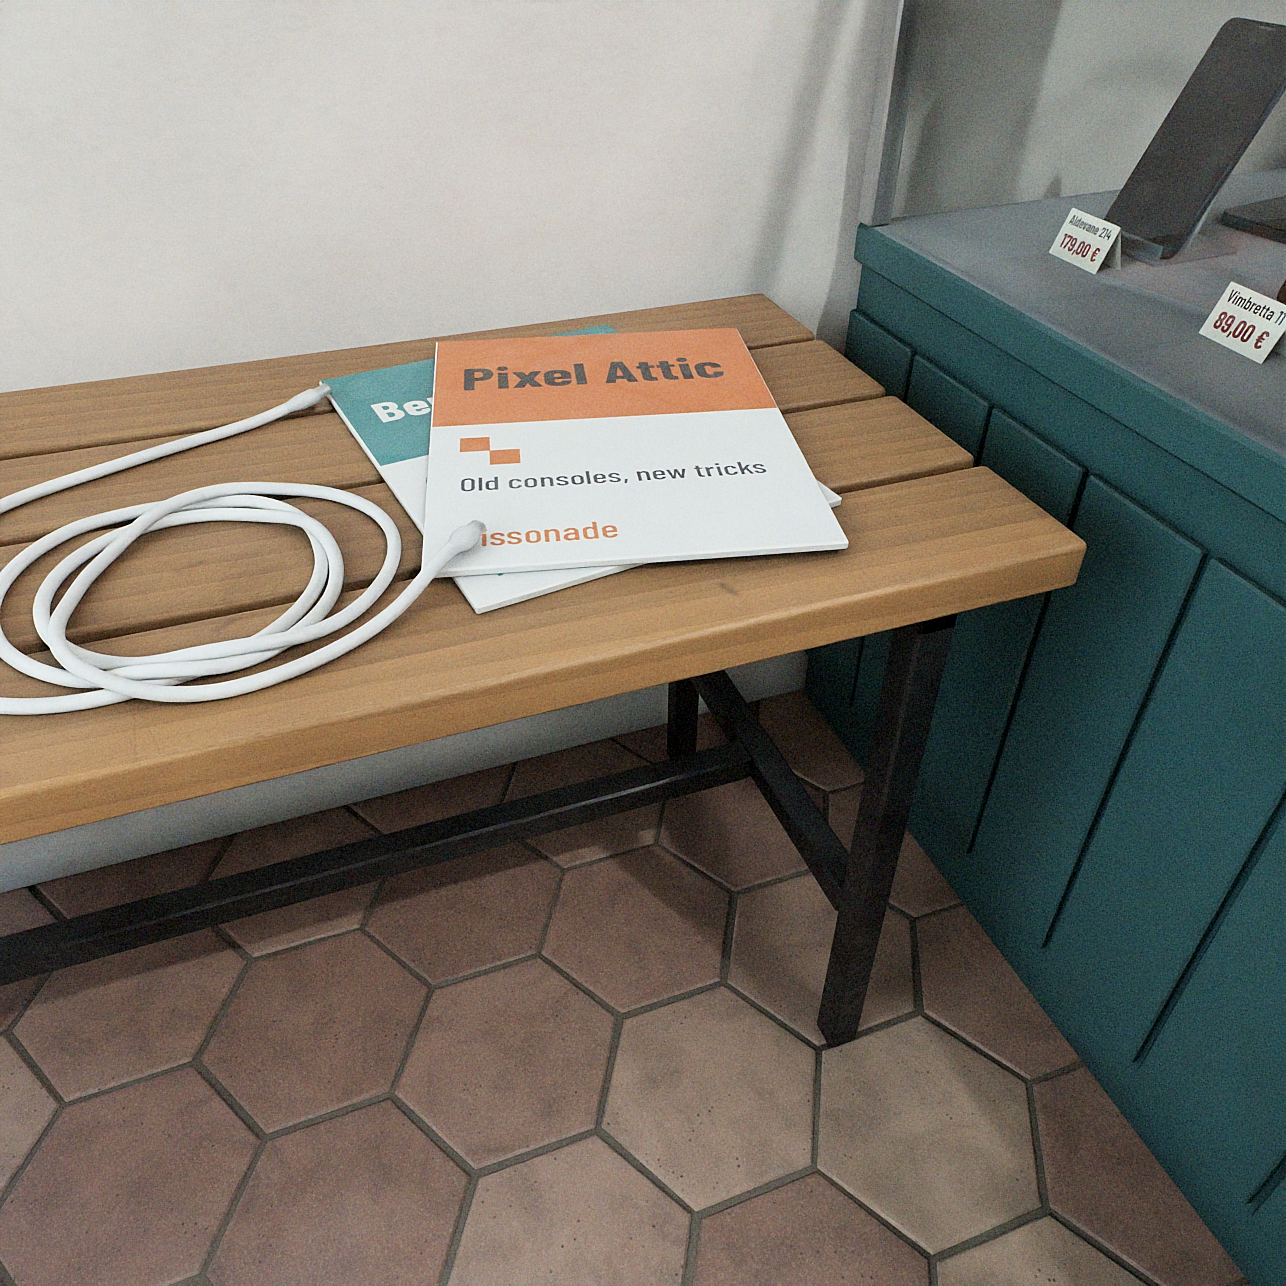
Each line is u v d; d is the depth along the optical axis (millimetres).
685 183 769
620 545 507
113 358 703
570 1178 727
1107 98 851
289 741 423
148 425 627
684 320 763
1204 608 580
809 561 514
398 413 631
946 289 730
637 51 704
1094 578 657
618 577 502
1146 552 611
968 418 743
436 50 662
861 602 493
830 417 638
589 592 493
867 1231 701
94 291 675
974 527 539
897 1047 805
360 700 432
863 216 808
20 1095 776
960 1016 826
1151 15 822
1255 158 940
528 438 595
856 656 984
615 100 717
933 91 795
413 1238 697
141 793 412
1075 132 859
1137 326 647
